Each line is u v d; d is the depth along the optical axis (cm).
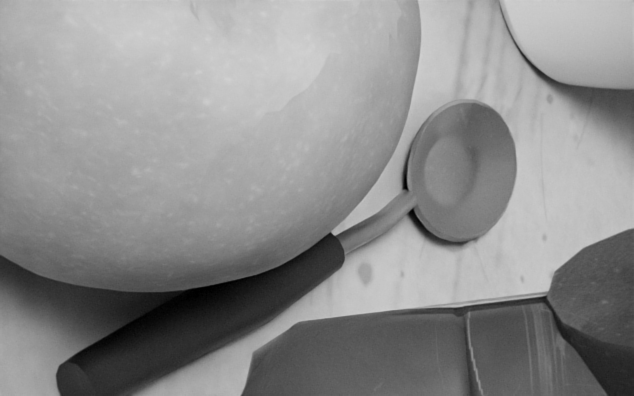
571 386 12.4
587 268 13.3
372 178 22.3
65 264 21.6
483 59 36.0
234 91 19.7
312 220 21.5
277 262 22.5
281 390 12.9
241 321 27.8
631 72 35.2
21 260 22.1
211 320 27.3
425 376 12.6
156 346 26.5
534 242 36.8
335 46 20.3
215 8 19.8
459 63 35.3
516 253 36.2
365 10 20.7
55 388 26.5
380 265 32.7
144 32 19.3
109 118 19.6
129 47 19.3
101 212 20.4
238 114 19.8
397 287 33.1
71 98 19.5
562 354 12.5
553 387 12.4
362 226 30.8
